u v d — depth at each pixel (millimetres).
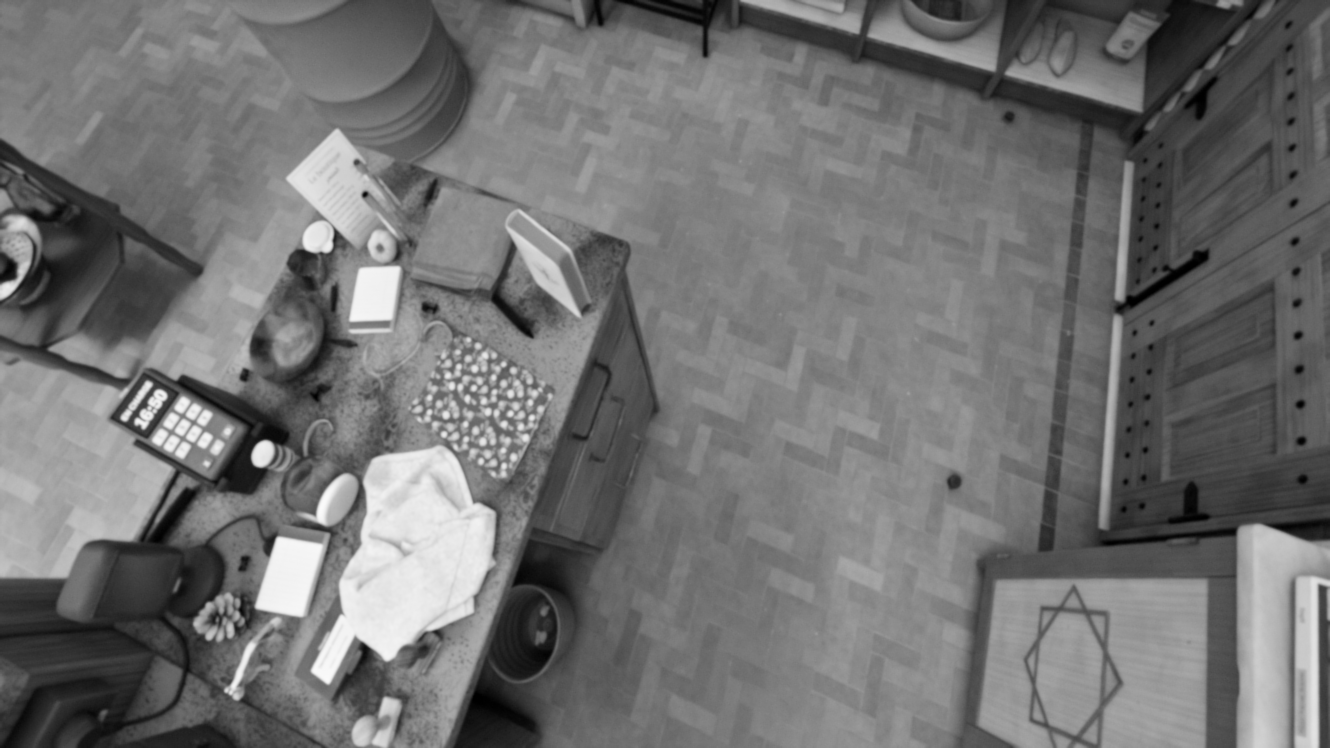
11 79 2330
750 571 1640
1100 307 1849
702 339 1868
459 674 744
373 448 842
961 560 1628
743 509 1695
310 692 744
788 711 1529
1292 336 1219
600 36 2284
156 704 746
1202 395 1420
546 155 2115
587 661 1583
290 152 2164
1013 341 1825
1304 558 768
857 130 2098
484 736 1316
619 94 2190
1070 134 2059
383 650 736
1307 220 1257
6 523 1765
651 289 1930
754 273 1934
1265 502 1180
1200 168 1663
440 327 899
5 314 1682
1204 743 789
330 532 807
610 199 2046
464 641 756
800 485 1710
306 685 747
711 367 1835
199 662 760
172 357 1918
